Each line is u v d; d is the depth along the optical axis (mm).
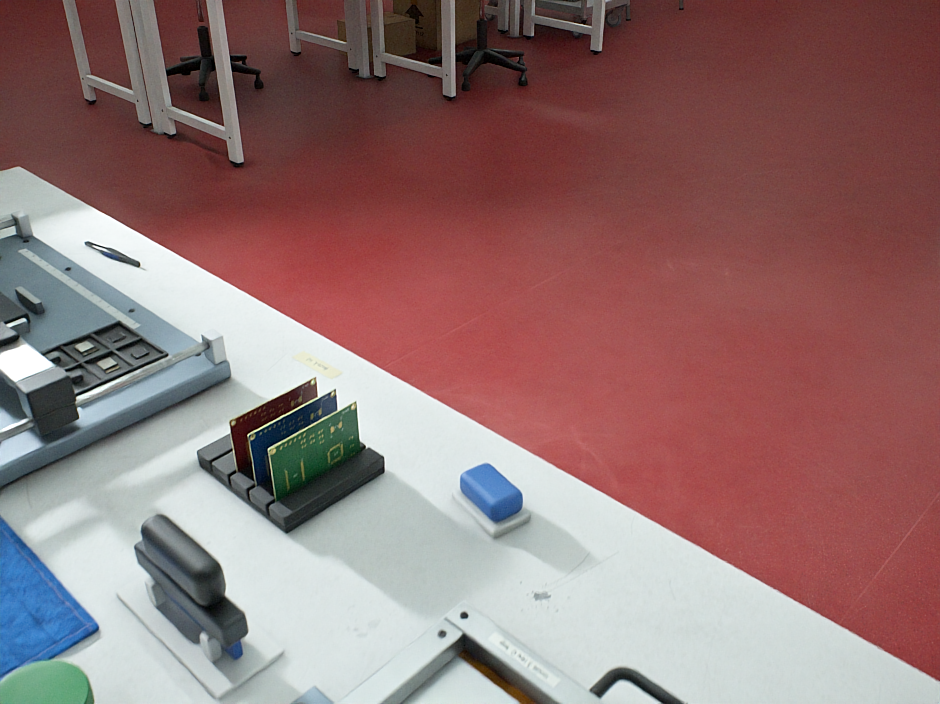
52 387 869
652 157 3749
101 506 854
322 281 2832
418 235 3114
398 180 3533
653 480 2039
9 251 1244
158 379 983
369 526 832
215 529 829
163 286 1219
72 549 807
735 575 782
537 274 2874
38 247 1254
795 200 3375
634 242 3071
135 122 4110
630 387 2347
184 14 5936
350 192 3431
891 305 2711
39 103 4342
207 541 816
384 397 1004
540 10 6055
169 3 6216
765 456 2112
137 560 745
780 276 2866
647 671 699
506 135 3972
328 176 3567
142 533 705
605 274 2875
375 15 4503
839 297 2752
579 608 751
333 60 4998
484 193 3426
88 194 3411
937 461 2097
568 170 3625
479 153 3784
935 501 1982
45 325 1078
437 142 3896
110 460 911
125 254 1300
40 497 865
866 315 2661
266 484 850
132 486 878
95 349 1022
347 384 1025
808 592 1762
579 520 839
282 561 795
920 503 1977
